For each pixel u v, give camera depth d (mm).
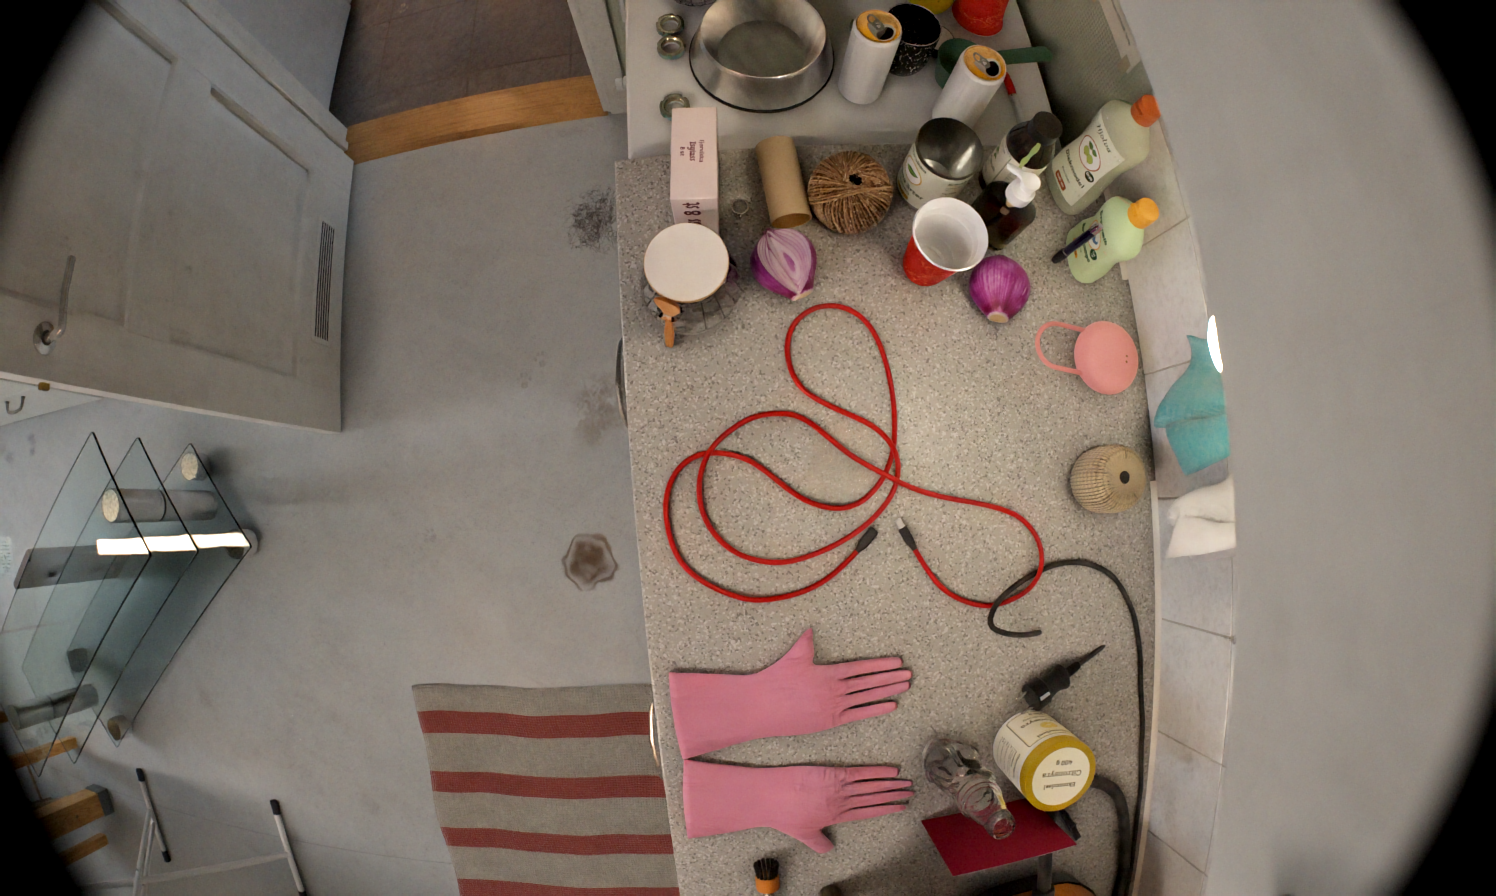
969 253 696
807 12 793
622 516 1647
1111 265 711
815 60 777
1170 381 706
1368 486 129
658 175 774
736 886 727
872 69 744
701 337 764
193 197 1006
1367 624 128
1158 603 750
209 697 1595
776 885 700
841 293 769
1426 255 99
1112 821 735
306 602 1621
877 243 773
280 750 1592
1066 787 627
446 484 1645
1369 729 120
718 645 745
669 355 762
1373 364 124
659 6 842
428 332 1667
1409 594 112
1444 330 97
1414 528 112
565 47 1719
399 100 1707
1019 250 775
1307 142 133
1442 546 101
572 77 1713
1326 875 123
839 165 706
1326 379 144
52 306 649
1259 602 179
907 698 743
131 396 854
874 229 774
